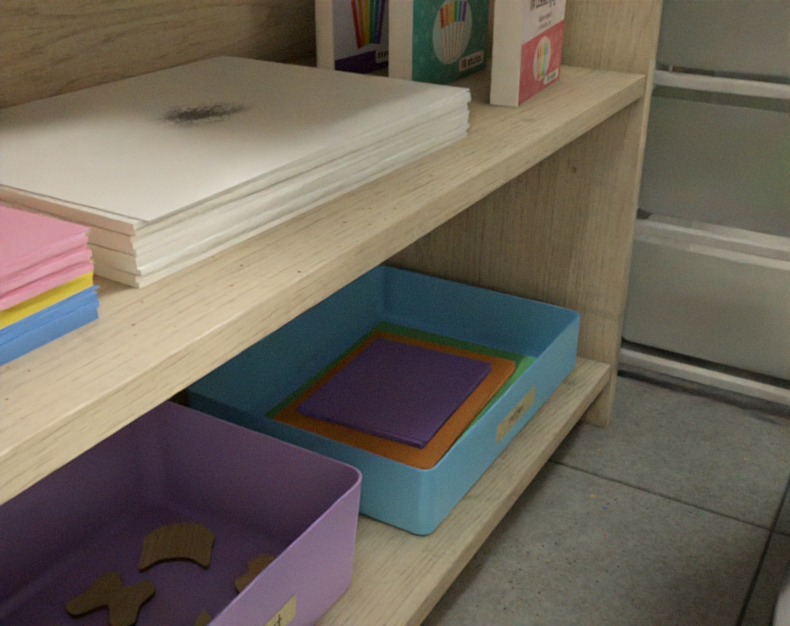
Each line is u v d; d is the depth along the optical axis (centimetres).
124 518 71.6
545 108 71.4
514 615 74.0
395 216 49.8
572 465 92.3
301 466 65.5
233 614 52.0
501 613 74.2
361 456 70.4
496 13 69.3
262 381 87.6
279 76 66.1
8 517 62.3
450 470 71.0
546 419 85.6
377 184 54.6
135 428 71.3
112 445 69.5
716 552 80.9
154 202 42.2
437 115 60.1
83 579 66.0
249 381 85.8
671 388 105.8
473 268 99.0
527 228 94.1
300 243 46.2
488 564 79.3
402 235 50.1
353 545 63.8
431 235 100.1
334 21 76.0
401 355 91.7
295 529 67.7
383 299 103.4
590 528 83.6
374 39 81.2
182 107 57.9
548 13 74.0
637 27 81.6
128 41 68.7
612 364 95.0
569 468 91.8
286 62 85.4
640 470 91.6
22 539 63.7
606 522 84.4
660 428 98.4
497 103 71.9
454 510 73.6
